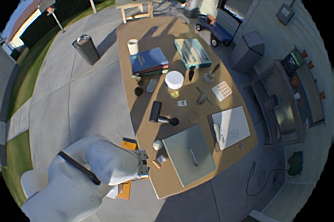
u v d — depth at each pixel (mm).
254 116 1368
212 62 716
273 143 993
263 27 874
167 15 2225
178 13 2318
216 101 610
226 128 552
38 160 899
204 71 681
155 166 483
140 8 2405
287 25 400
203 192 1004
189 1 1762
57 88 1413
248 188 957
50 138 1101
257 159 1122
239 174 1064
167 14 2252
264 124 1323
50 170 85
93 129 1228
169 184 451
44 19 1727
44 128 1139
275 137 1025
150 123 555
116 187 386
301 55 361
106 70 1534
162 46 744
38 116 1193
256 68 1439
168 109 583
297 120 537
